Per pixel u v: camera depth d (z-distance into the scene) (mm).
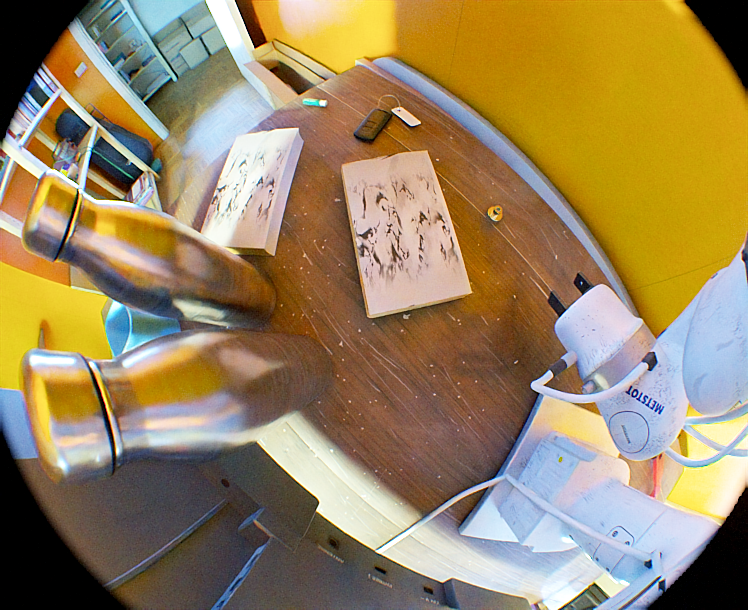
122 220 81
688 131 93
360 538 218
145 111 992
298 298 278
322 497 232
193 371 76
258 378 110
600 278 275
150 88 1410
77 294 525
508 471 222
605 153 240
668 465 193
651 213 218
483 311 271
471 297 274
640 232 254
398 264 253
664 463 197
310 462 242
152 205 1039
